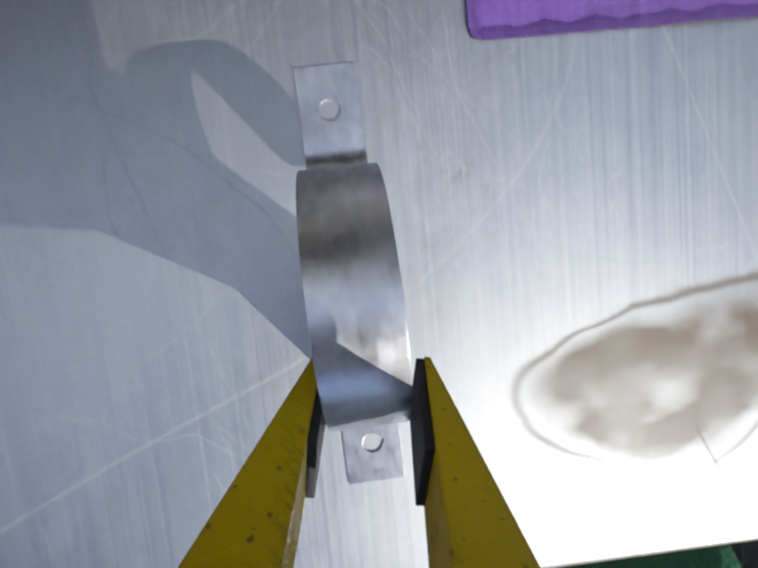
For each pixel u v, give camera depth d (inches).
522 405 6.78
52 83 5.95
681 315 6.78
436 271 6.50
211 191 6.21
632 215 6.59
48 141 6.02
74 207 6.12
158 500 6.60
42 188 6.07
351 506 6.78
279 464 3.59
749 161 6.61
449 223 6.44
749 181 6.64
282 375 6.52
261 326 6.43
